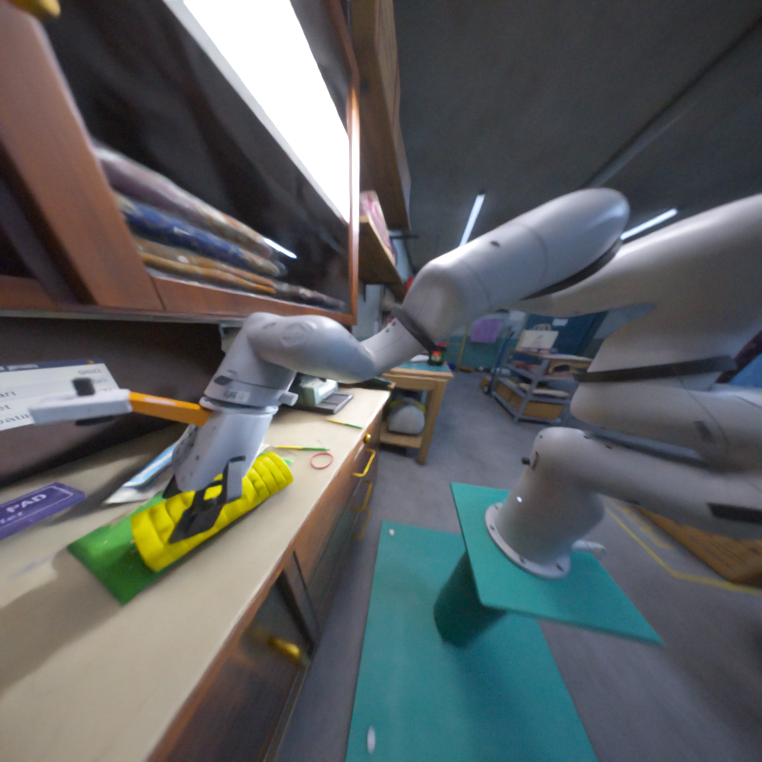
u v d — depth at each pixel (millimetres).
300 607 326
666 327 174
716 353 163
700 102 836
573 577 284
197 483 161
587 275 177
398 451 1363
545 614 245
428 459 1292
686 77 846
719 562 720
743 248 127
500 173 1395
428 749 393
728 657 530
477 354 4200
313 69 387
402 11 704
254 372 186
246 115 241
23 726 112
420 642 527
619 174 1219
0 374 250
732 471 172
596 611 249
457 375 3833
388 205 1038
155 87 216
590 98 935
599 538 830
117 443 362
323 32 337
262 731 318
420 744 397
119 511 238
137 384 373
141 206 172
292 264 594
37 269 126
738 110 957
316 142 367
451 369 4206
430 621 566
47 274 130
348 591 629
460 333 4095
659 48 766
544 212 140
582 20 706
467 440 1540
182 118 248
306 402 526
